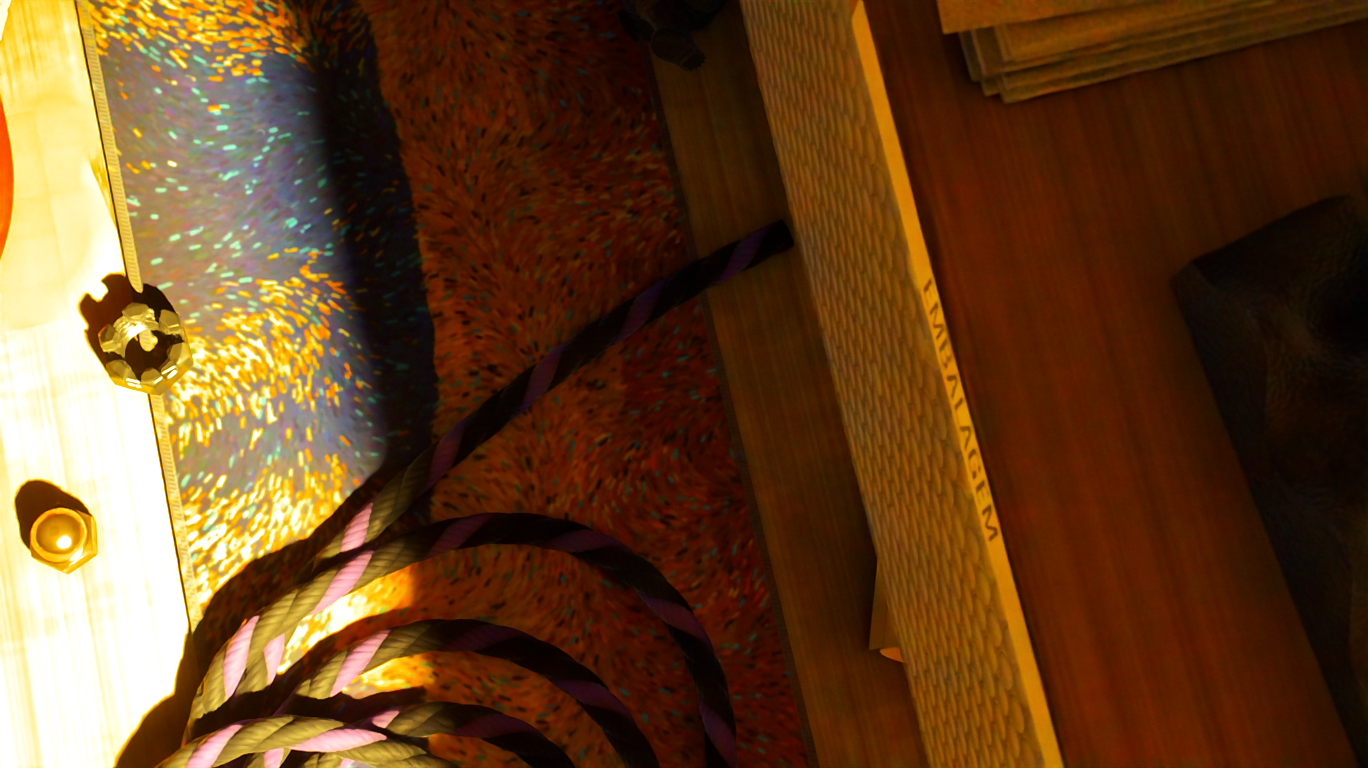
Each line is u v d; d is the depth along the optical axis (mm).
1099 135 454
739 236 863
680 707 817
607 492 834
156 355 838
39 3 871
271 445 832
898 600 684
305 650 816
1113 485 437
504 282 851
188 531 824
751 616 826
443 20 874
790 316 857
